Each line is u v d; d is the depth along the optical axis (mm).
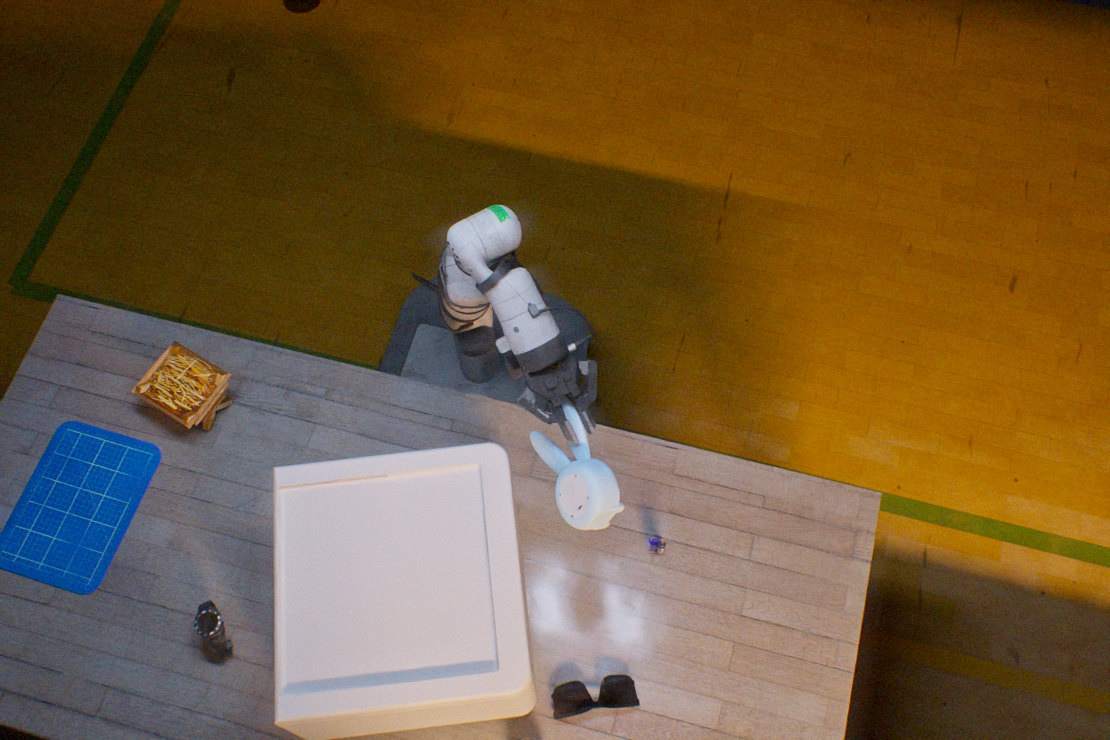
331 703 1565
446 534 1680
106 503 1978
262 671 1844
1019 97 3185
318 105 3247
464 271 1676
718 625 1855
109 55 3353
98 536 1952
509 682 1570
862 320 2888
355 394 2060
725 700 1802
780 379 2821
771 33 3315
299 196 3109
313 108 3243
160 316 2953
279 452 2014
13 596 1912
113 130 3229
